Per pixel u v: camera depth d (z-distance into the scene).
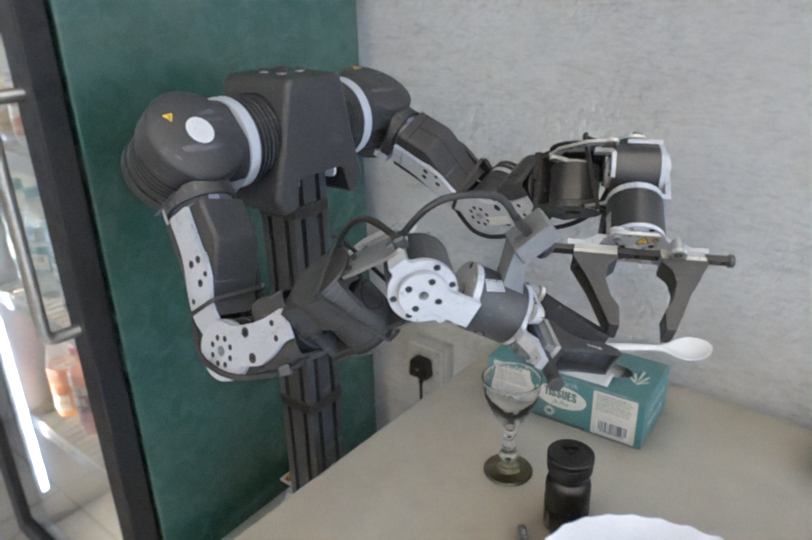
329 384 0.960
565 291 1.152
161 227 0.974
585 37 0.992
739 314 0.978
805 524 0.772
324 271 0.567
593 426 0.930
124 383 0.987
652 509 0.799
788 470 0.857
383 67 1.246
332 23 1.140
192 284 0.670
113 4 0.848
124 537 1.095
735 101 0.892
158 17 0.898
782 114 0.863
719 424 0.949
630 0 0.936
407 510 0.808
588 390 0.915
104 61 0.856
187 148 0.668
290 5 1.063
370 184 1.362
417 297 0.526
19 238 0.842
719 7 0.870
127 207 0.925
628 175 0.694
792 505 0.800
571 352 0.582
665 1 0.908
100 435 1.016
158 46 0.907
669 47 0.923
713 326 1.008
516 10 1.046
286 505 0.821
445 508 0.809
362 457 0.901
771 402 0.989
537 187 0.799
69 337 0.922
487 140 1.154
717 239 0.964
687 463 0.874
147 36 0.892
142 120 0.667
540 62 1.048
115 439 0.996
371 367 1.450
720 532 0.764
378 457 0.900
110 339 0.953
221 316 0.703
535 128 1.090
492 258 1.227
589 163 0.742
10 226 0.834
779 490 0.824
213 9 0.959
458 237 1.262
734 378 1.013
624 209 0.662
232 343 0.634
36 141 0.831
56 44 0.815
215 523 1.193
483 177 0.932
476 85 1.134
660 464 0.873
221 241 0.659
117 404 0.986
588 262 0.645
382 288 1.437
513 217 0.528
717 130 0.918
